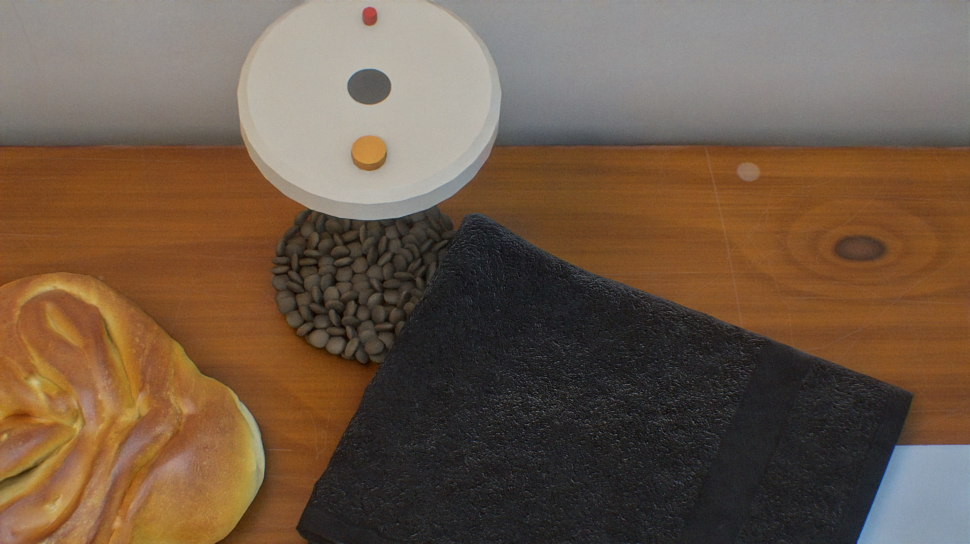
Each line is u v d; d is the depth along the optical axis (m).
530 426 0.986
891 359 1.029
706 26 1.024
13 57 1.033
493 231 1.022
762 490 0.973
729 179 1.077
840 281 1.049
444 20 0.924
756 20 1.020
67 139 1.093
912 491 0.990
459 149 0.891
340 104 0.901
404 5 0.927
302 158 0.887
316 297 1.022
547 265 1.023
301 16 0.923
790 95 1.072
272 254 1.047
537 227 1.059
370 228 1.041
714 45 1.036
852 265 1.054
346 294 1.022
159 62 1.039
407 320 1.001
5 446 0.939
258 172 1.070
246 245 1.049
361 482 0.971
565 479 0.972
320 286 1.030
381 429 0.983
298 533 0.975
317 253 1.033
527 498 0.967
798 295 1.045
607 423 0.988
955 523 0.982
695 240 1.058
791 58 1.046
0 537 0.927
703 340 1.014
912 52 1.044
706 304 1.041
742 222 1.064
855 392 1.002
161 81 1.052
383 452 0.978
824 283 1.048
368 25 0.921
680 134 1.099
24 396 0.950
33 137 1.090
